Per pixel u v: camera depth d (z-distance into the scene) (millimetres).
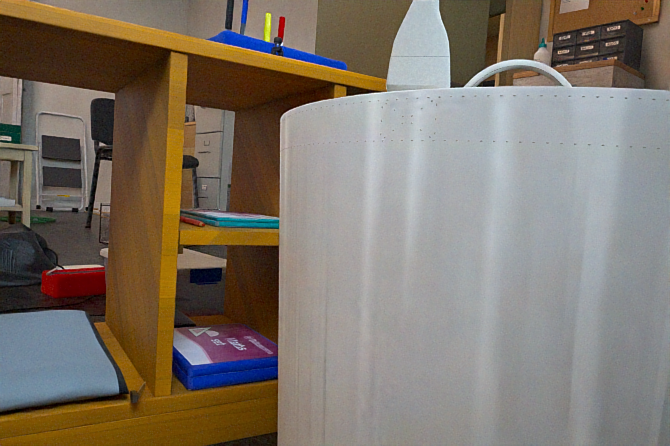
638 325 229
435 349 254
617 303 228
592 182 225
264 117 832
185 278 1686
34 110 4481
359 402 282
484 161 237
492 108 234
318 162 300
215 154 3497
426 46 256
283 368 358
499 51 2230
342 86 660
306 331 318
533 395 239
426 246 252
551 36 2356
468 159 240
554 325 234
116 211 797
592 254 228
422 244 253
